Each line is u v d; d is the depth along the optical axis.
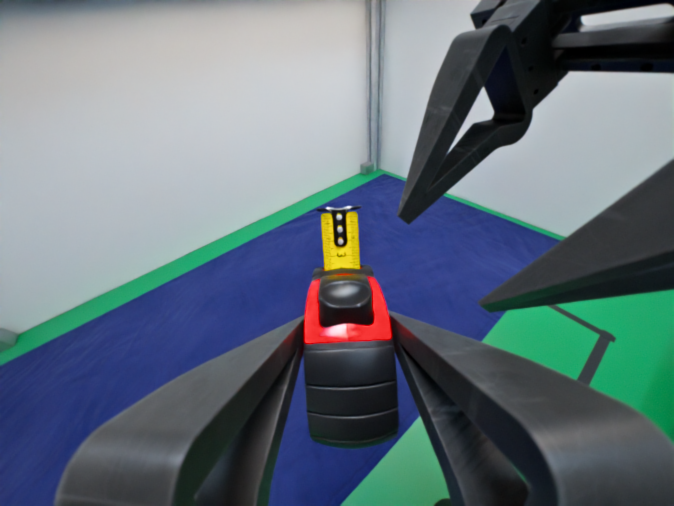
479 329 0.379
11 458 0.322
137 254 0.560
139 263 0.573
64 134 0.389
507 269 0.461
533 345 0.351
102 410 0.357
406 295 0.446
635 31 0.070
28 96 0.347
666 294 0.382
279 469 0.281
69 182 0.424
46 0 0.314
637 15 0.307
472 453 0.058
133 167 0.469
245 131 0.562
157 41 0.398
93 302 0.540
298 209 0.738
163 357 0.412
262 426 0.067
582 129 0.405
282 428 0.073
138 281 0.576
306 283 0.501
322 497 0.259
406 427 0.296
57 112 0.372
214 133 0.525
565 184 0.462
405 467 0.269
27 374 0.419
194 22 0.413
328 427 0.083
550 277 0.053
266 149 0.618
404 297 0.443
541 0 0.072
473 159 0.103
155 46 0.400
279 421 0.070
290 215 0.717
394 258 0.523
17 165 0.375
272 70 0.529
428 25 0.517
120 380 0.390
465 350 0.058
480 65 0.080
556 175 0.467
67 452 0.320
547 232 0.525
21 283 0.455
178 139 0.490
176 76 0.437
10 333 0.478
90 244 0.492
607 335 0.347
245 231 0.682
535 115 0.447
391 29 0.589
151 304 0.511
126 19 0.365
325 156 0.747
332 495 0.259
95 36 0.356
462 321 0.393
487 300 0.066
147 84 0.419
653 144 0.350
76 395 0.379
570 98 0.398
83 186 0.438
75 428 0.342
